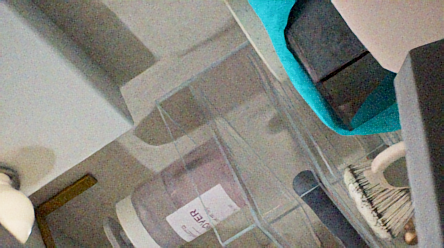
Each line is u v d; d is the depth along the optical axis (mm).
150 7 710
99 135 719
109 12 699
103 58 730
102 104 696
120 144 809
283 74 631
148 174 852
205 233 954
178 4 718
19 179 713
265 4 479
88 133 713
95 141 723
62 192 820
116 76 749
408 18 186
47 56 643
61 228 862
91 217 867
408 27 188
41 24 644
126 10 703
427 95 78
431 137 74
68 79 666
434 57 81
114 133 724
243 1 611
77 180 819
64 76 662
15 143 692
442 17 188
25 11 626
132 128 800
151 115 797
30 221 691
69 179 817
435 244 67
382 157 488
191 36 748
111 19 704
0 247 98
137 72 755
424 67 80
